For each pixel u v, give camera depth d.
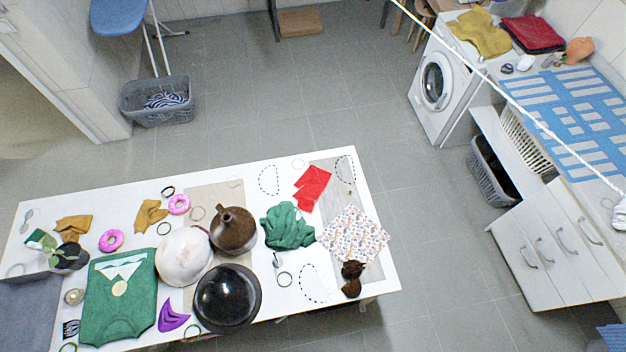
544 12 2.091
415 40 3.344
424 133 2.701
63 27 1.998
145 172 2.503
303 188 1.511
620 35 1.678
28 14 1.706
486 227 2.222
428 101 2.476
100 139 2.616
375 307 1.987
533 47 1.884
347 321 1.946
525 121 1.611
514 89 1.728
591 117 1.629
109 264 1.309
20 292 1.279
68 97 2.197
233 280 1.156
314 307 1.252
